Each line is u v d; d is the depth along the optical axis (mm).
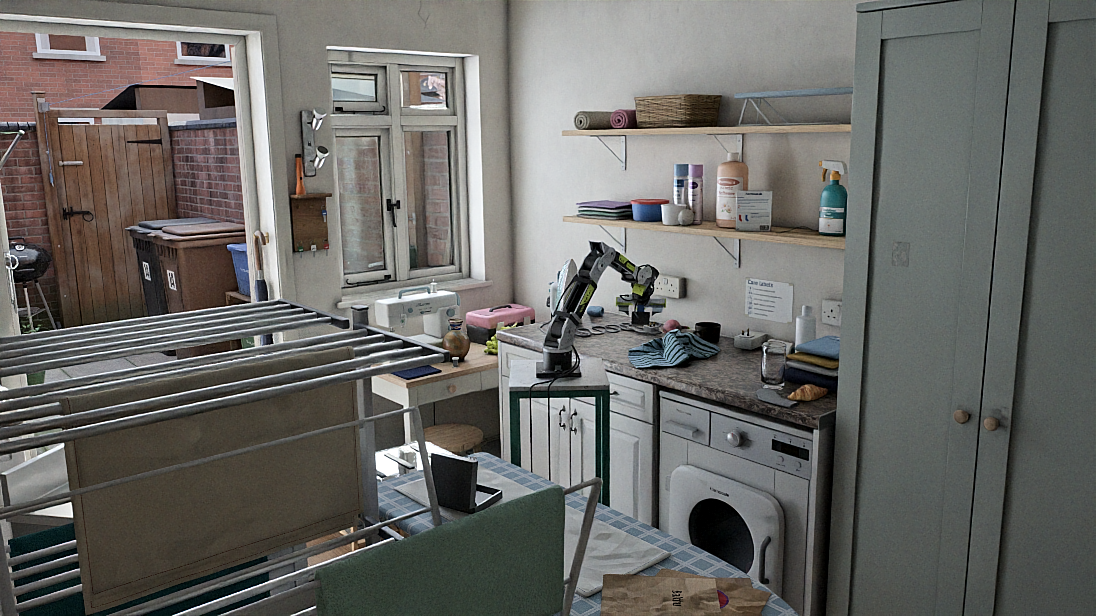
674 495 2841
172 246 6148
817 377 2654
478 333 3965
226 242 6329
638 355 3086
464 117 4199
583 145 3849
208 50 15123
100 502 1236
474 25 4017
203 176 7645
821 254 3003
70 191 7645
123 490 1255
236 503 1372
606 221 3445
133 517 1269
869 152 2227
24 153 7378
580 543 1067
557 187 4022
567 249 4027
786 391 2645
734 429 2658
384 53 3872
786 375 2726
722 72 3220
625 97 3614
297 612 1468
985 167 2012
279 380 1326
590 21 3712
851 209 2288
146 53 14480
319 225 3629
